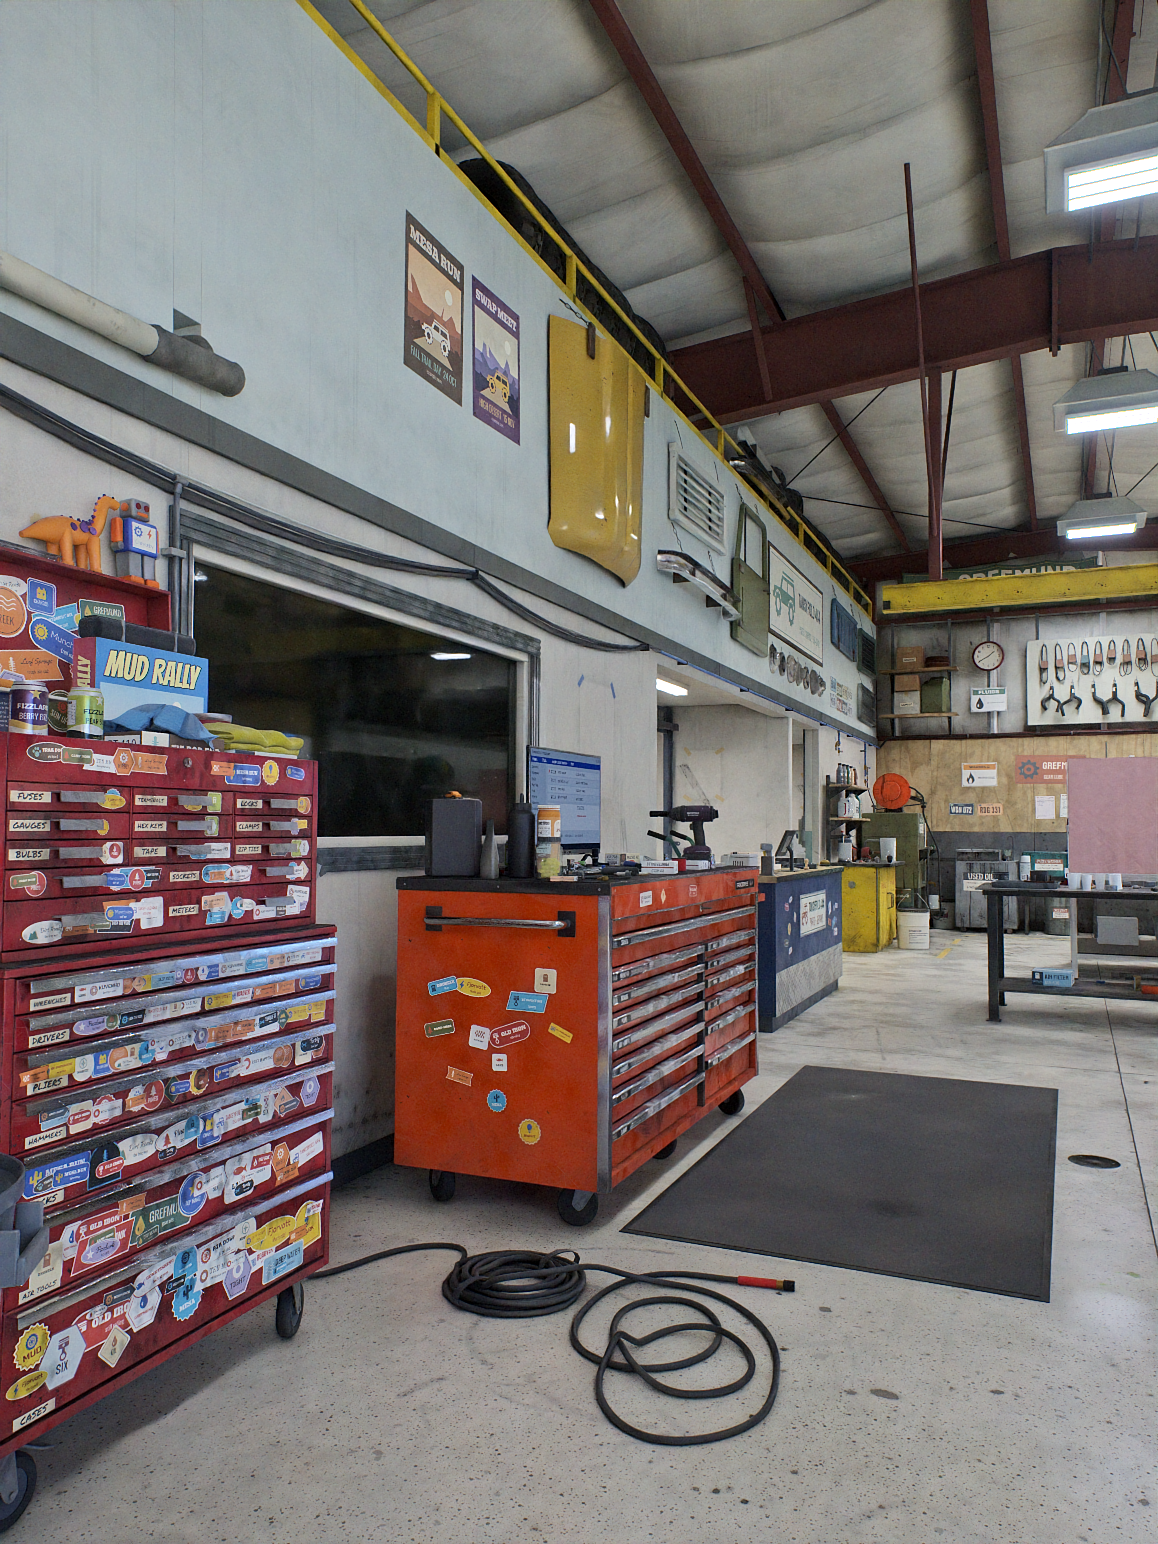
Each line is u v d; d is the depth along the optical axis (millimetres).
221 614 6185
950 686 14480
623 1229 3465
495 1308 2883
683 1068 4124
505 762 5343
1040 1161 4215
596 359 5691
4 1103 1943
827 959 8236
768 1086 5405
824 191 6722
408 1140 3632
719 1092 4499
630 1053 3624
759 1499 2100
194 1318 2353
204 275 3327
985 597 7580
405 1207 3667
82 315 2808
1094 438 10900
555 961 3452
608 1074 3368
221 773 2509
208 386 3251
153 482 3100
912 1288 3053
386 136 4231
